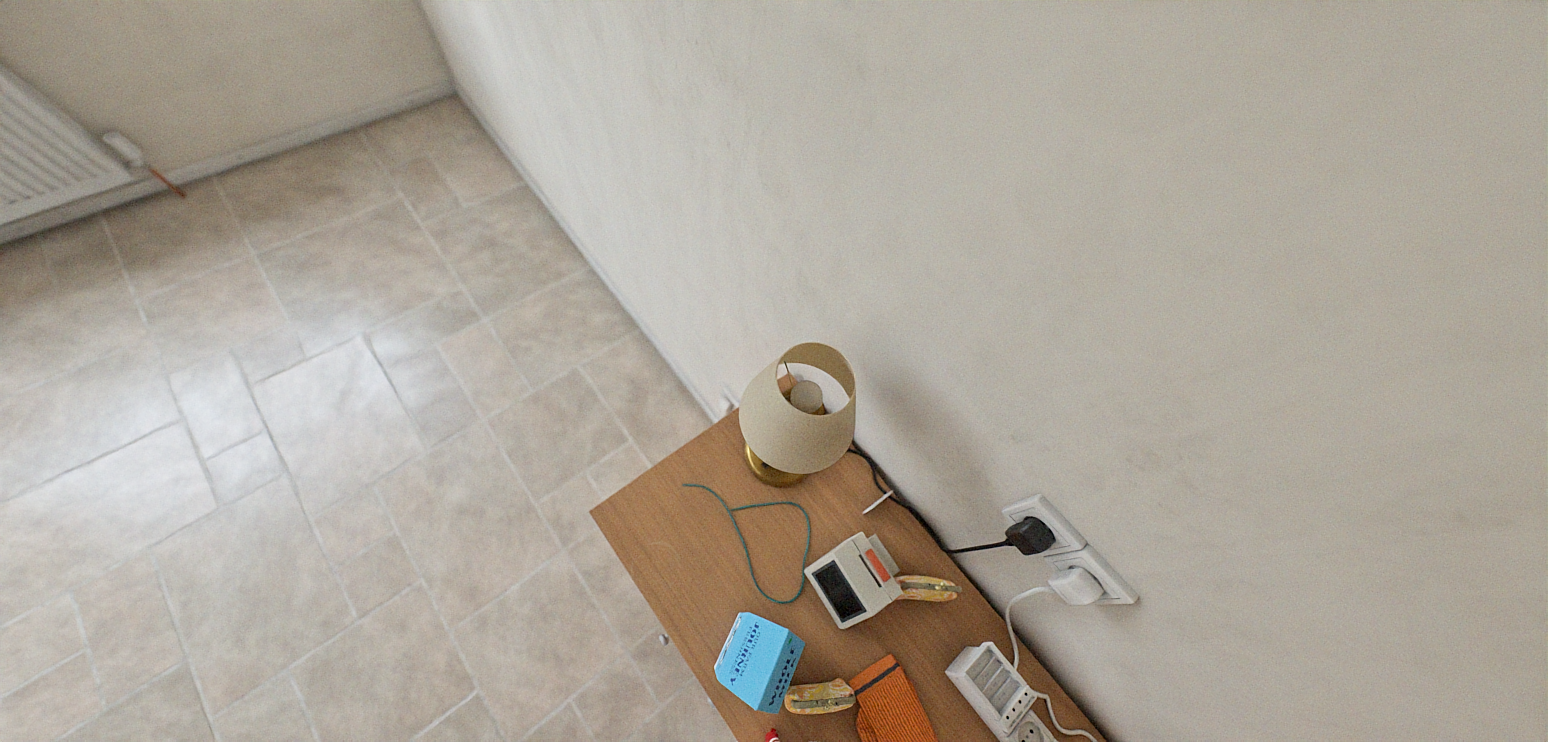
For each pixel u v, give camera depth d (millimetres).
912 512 905
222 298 1676
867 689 744
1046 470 575
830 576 761
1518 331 253
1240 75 283
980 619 817
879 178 538
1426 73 234
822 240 679
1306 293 310
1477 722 363
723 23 603
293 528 1416
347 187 1925
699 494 847
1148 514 495
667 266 1253
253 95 1795
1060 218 407
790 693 698
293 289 1721
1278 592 431
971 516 755
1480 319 261
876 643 783
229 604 1323
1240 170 304
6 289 1602
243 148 1882
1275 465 378
